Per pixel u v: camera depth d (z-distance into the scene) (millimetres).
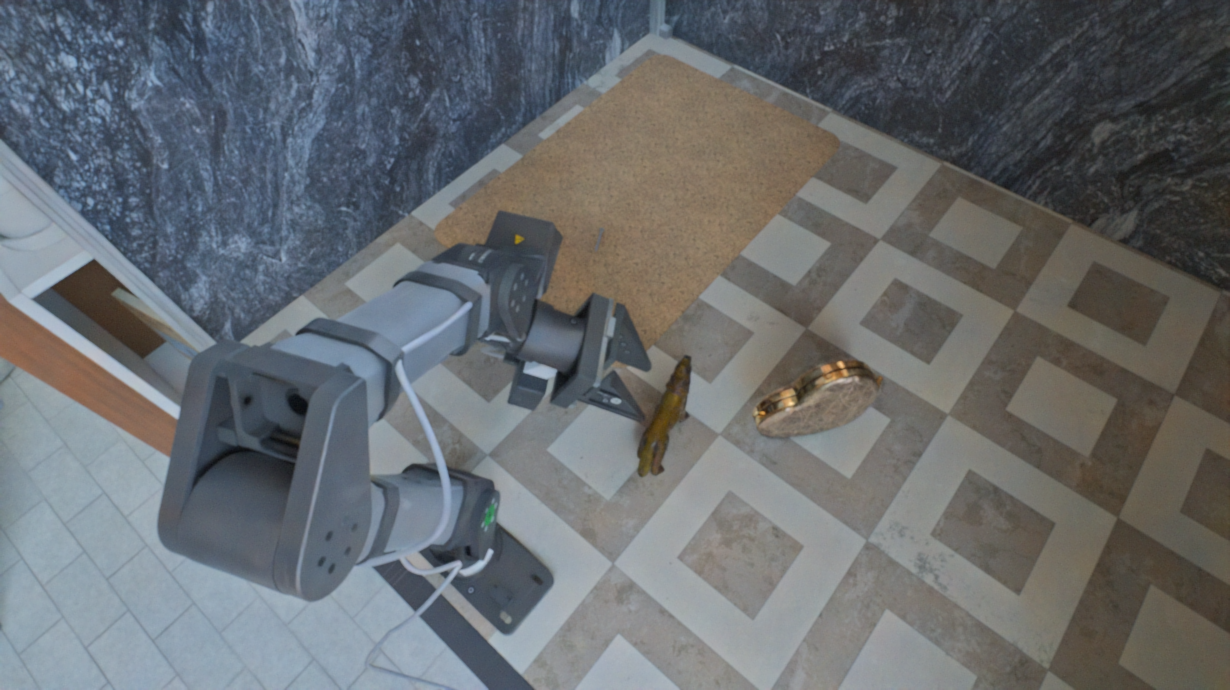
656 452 702
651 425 700
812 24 979
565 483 737
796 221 933
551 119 1064
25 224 782
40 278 788
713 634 650
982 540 690
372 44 763
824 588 669
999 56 837
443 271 480
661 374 807
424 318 421
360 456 346
